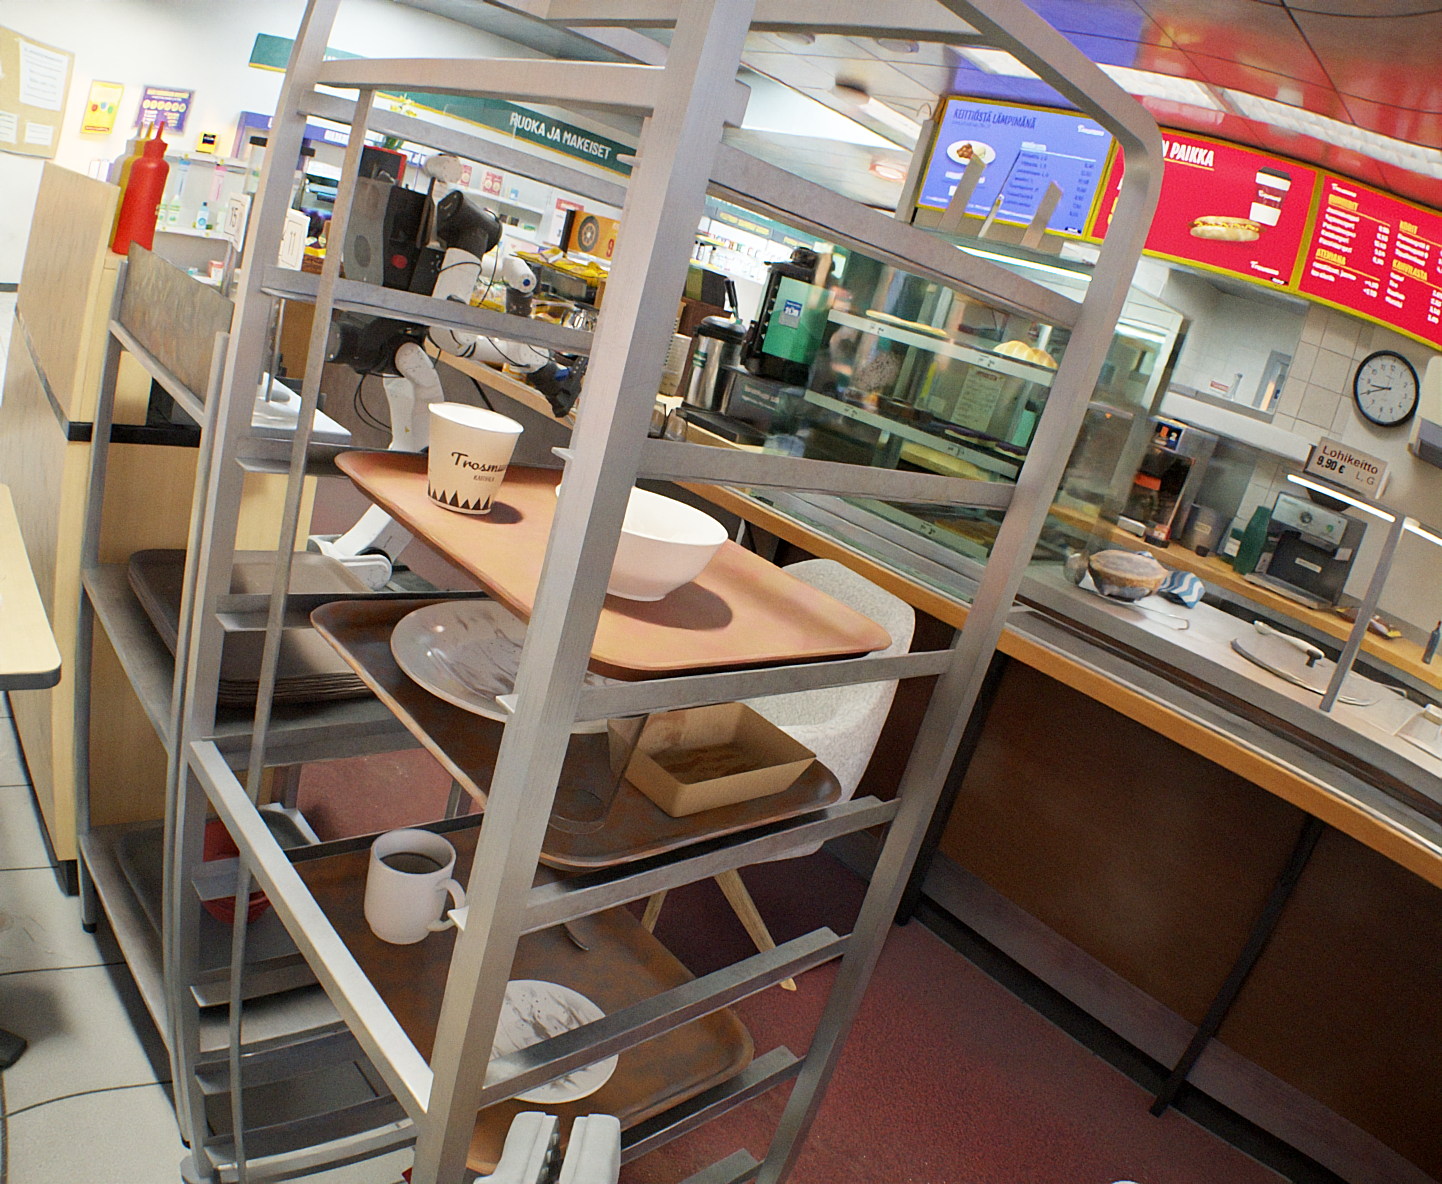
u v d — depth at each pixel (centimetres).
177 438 153.5
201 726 89.5
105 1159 118.9
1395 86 238.6
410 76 63.2
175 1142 127.8
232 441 81.7
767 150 872.1
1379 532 362.6
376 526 292.0
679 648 69.4
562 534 48.3
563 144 998.0
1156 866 204.6
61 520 145.1
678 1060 91.0
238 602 87.3
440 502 84.3
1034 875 224.2
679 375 348.6
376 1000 67.2
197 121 755.1
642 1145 79.5
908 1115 185.1
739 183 47.9
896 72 475.7
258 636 132.5
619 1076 87.2
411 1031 85.2
